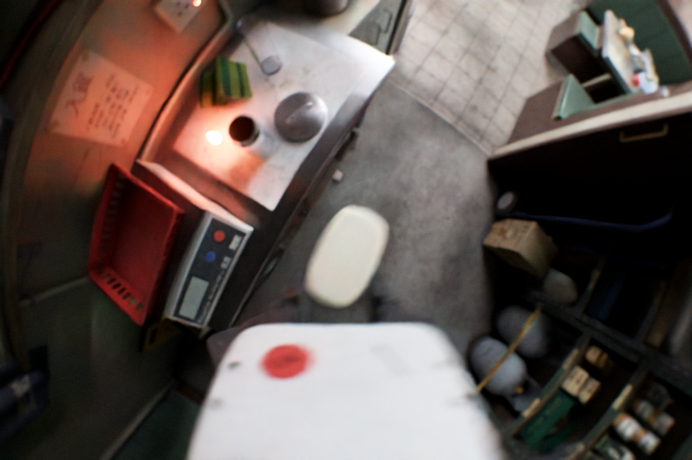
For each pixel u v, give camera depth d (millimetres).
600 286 767
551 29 1149
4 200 79
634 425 289
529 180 1154
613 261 741
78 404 404
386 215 1364
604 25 521
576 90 833
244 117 383
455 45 1206
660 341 350
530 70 1228
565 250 1100
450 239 1396
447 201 1361
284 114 461
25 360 117
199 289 466
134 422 926
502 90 1257
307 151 488
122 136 343
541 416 708
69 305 348
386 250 1393
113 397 661
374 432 52
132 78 281
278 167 491
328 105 474
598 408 611
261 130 381
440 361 82
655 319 409
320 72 461
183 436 1100
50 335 285
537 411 735
